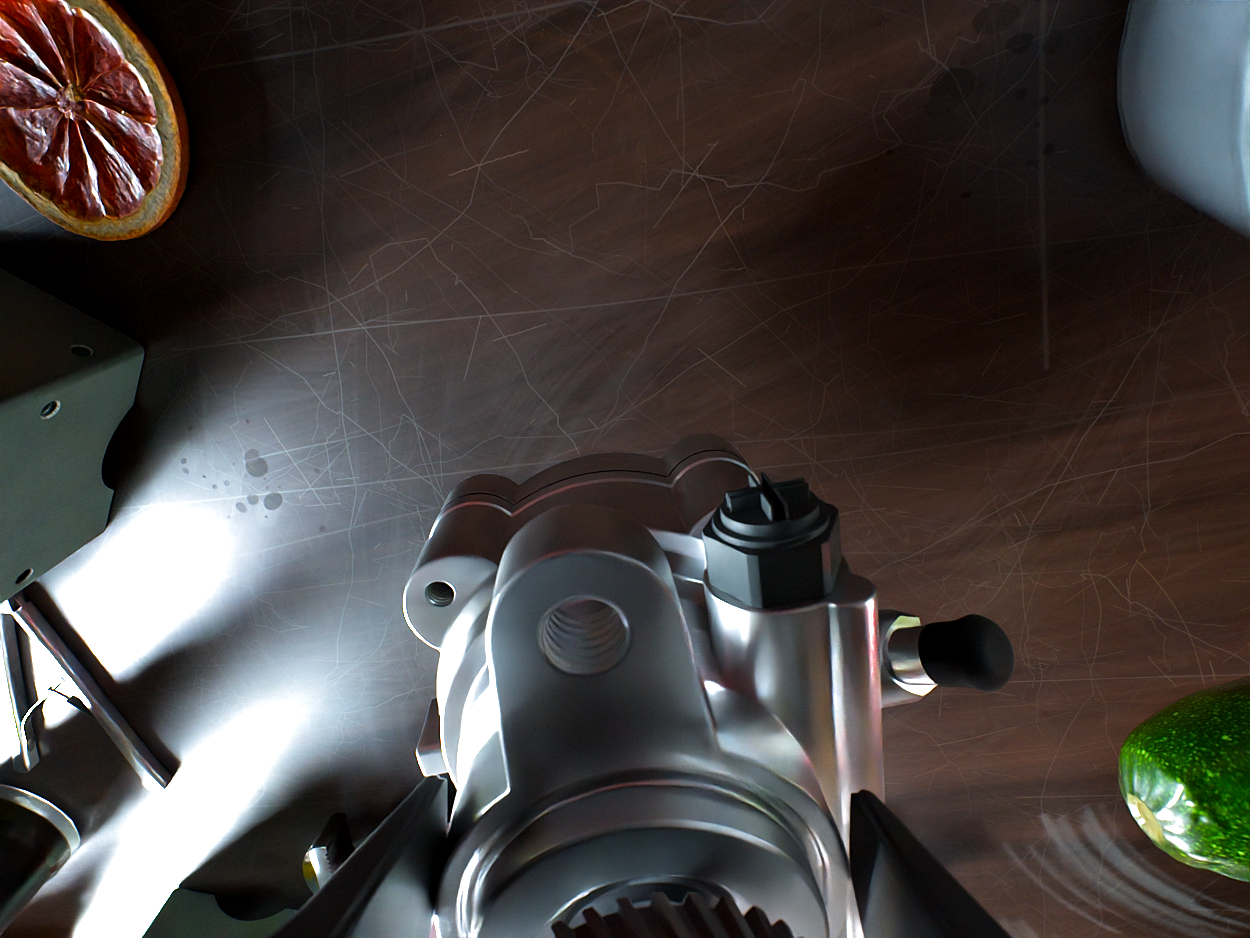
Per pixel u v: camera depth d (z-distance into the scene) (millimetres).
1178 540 189
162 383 204
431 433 201
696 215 162
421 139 161
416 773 284
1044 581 201
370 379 195
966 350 170
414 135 161
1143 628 205
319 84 158
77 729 296
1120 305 161
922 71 143
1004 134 147
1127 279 158
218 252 181
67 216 176
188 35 157
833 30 141
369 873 72
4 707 283
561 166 161
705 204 161
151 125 163
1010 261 159
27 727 294
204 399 205
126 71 158
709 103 151
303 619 246
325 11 151
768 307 171
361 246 176
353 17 151
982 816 254
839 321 171
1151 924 272
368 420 202
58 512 203
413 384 194
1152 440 176
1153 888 261
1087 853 257
